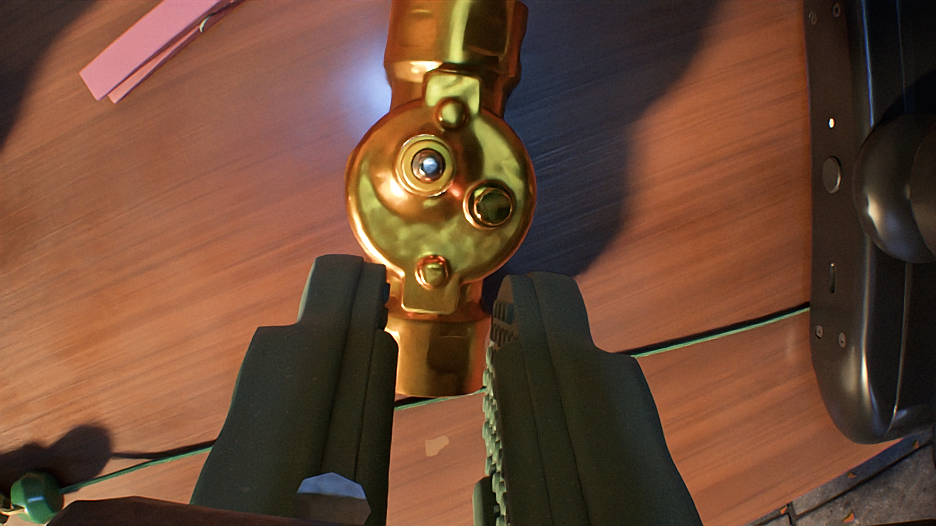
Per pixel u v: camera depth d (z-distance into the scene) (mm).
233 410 71
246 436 68
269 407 72
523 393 81
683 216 202
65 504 197
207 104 186
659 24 194
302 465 65
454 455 205
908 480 1090
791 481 217
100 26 180
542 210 198
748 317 208
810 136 197
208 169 188
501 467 92
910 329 176
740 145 201
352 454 68
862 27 166
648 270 203
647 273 203
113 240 188
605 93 195
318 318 89
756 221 204
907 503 1097
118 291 190
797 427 215
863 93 169
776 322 209
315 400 74
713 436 212
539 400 80
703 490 214
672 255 203
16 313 188
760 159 202
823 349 195
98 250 188
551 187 197
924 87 168
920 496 1099
